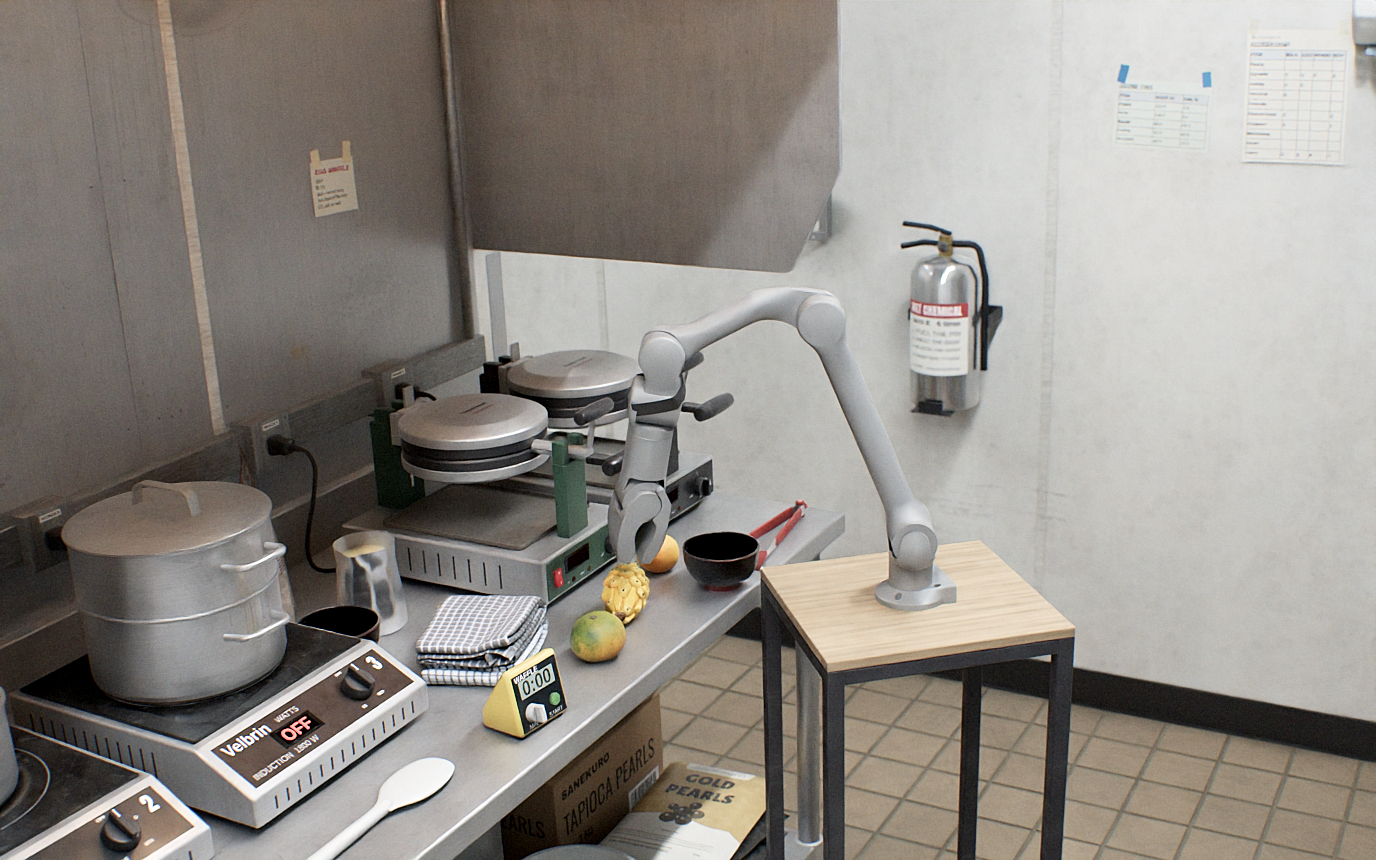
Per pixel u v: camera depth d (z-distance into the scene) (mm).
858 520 4015
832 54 2452
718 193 2629
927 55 3544
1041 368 3644
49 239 2081
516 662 2129
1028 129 3483
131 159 2186
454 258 2877
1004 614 2219
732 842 2680
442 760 1913
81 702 1899
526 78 2745
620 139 2690
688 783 2842
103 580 1832
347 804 1848
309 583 2494
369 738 1937
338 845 1735
